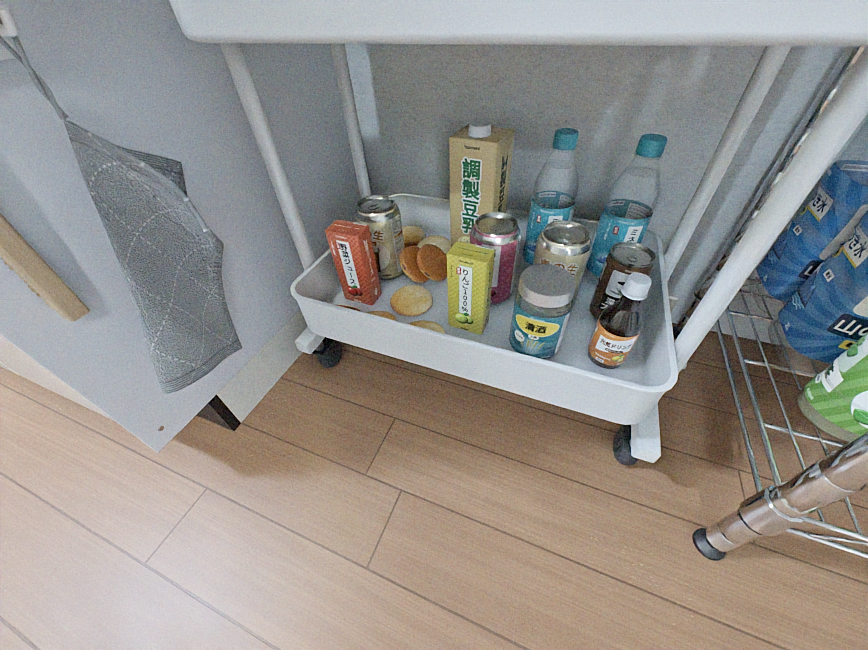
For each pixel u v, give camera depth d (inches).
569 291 14.36
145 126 12.98
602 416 14.62
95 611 14.80
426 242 24.14
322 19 8.59
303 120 19.96
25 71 9.99
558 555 15.68
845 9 5.65
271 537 16.59
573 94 19.02
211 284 15.91
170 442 20.31
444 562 15.63
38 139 10.53
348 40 8.75
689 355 13.97
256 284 19.51
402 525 16.77
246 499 17.87
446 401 21.69
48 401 22.70
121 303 13.56
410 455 19.26
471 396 21.89
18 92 9.96
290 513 17.32
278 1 8.69
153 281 12.91
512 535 16.31
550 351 16.49
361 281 19.31
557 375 13.98
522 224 23.35
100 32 11.26
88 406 17.68
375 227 19.34
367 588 15.05
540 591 14.78
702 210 16.31
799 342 15.20
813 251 15.93
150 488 18.44
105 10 11.26
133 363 14.47
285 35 9.19
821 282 14.65
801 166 8.99
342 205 25.14
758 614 14.02
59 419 21.69
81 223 11.91
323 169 22.43
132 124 12.60
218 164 15.90
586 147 20.47
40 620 14.64
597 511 16.92
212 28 9.78
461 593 14.82
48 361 11.93
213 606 14.78
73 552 16.41
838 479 9.99
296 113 19.38
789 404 20.74
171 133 13.83
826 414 13.36
